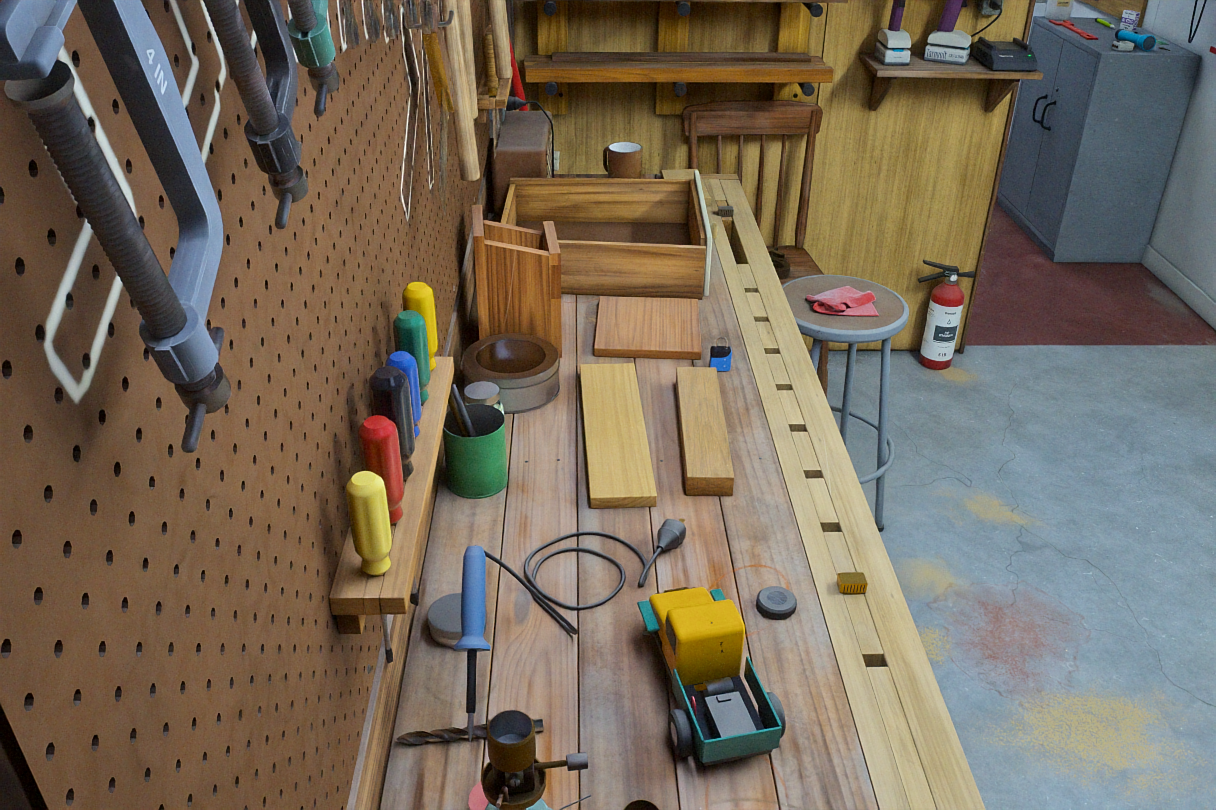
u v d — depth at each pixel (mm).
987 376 3453
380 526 767
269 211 631
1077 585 2567
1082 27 4201
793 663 1154
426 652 1166
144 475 444
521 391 1579
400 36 1106
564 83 3042
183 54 488
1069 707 2226
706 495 1418
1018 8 2982
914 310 3504
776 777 1022
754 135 3175
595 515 1381
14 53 267
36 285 353
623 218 2227
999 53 2878
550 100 3068
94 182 309
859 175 3248
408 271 1161
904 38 2886
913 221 3333
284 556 660
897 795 1003
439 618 1178
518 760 660
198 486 509
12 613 335
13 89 281
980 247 3384
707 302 1926
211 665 524
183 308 375
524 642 1181
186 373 379
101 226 321
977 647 2386
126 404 426
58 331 369
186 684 489
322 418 763
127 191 426
